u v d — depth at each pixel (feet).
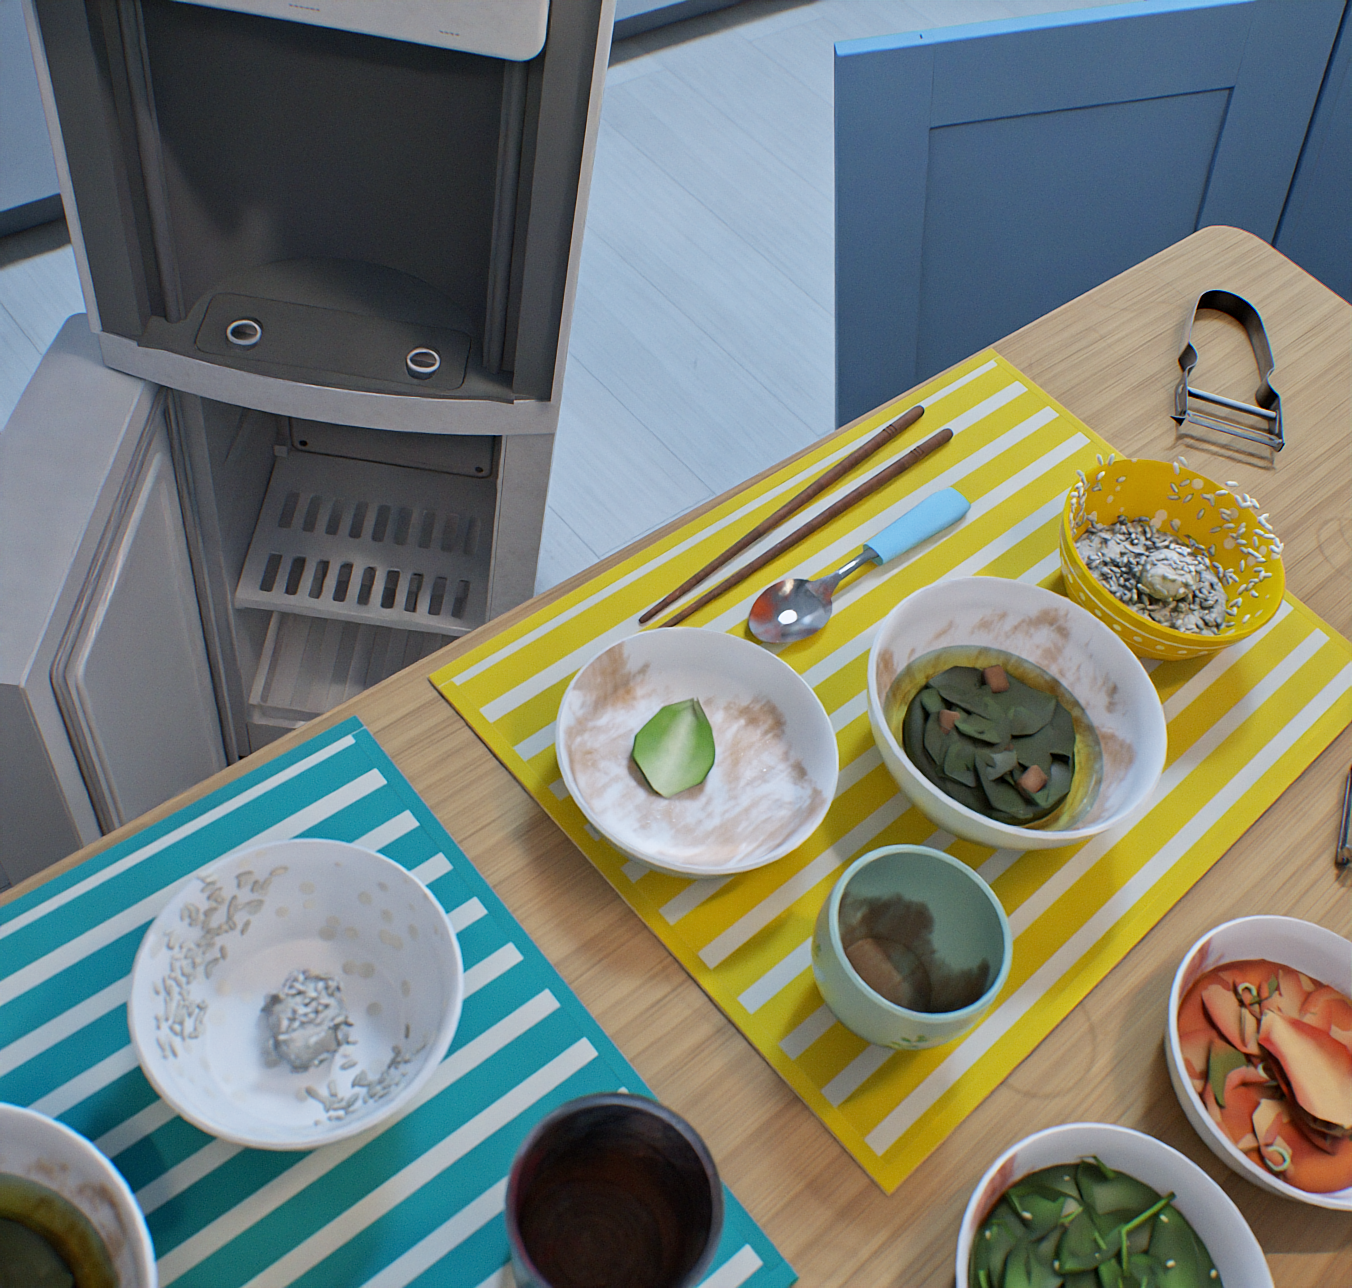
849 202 3.843
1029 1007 1.951
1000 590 2.172
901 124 3.655
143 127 2.525
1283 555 2.594
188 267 2.858
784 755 2.087
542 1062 1.783
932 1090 1.854
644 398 6.017
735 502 2.412
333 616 4.012
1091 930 2.041
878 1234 1.736
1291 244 4.097
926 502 2.458
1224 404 2.779
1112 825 1.931
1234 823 2.201
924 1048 1.765
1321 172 3.874
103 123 2.464
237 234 2.947
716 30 7.871
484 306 2.946
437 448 4.294
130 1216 1.424
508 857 1.950
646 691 2.110
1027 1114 1.864
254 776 1.945
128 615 3.079
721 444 5.937
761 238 6.818
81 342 2.991
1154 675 2.354
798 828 1.958
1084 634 2.169
